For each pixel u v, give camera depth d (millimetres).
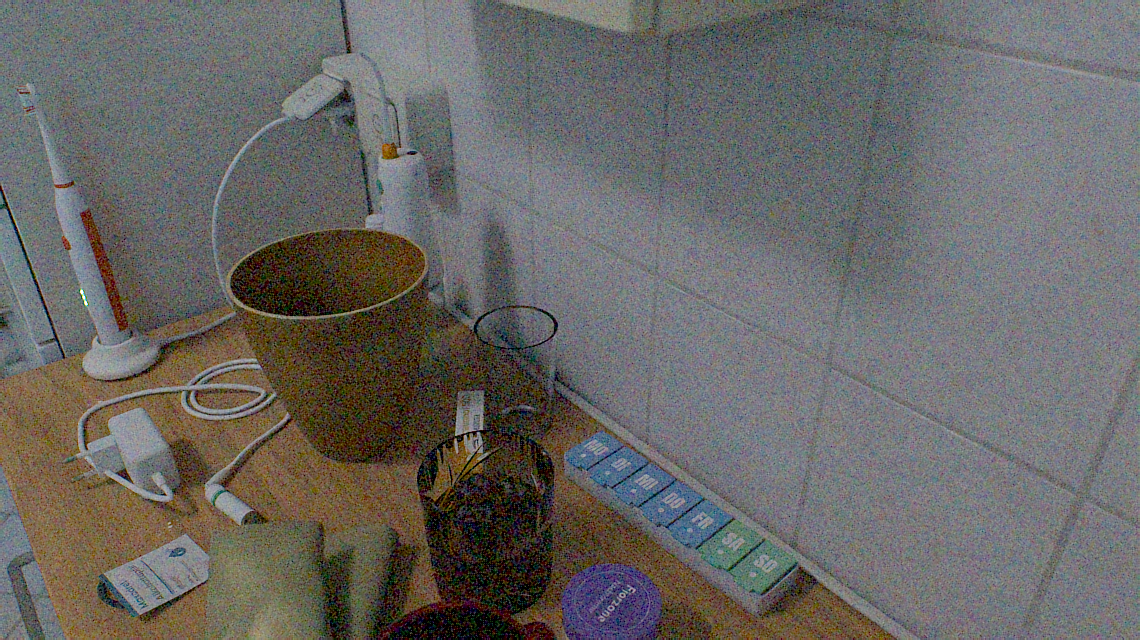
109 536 618
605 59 591
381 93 668
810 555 597
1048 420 425
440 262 743
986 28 385
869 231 470
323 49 872
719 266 571
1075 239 386
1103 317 388
